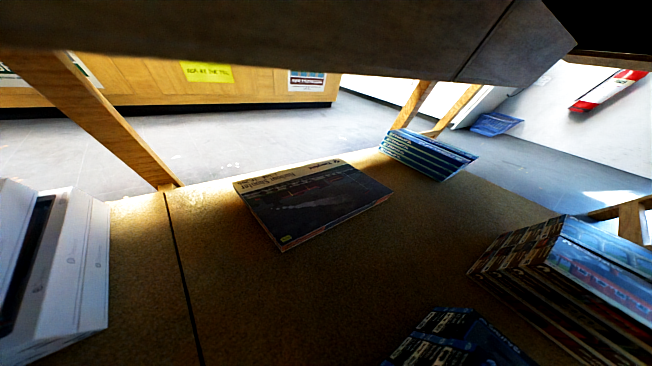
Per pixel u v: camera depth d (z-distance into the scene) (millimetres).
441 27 195
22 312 191
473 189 667
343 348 264
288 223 369
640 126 1424
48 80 263
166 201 448
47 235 257
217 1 103
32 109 949
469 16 202
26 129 892
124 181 700
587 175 1372
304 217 388
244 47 126
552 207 951
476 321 246
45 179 657
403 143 712
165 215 405
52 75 261
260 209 389
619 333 236
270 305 295
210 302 287
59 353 225
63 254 249
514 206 613
